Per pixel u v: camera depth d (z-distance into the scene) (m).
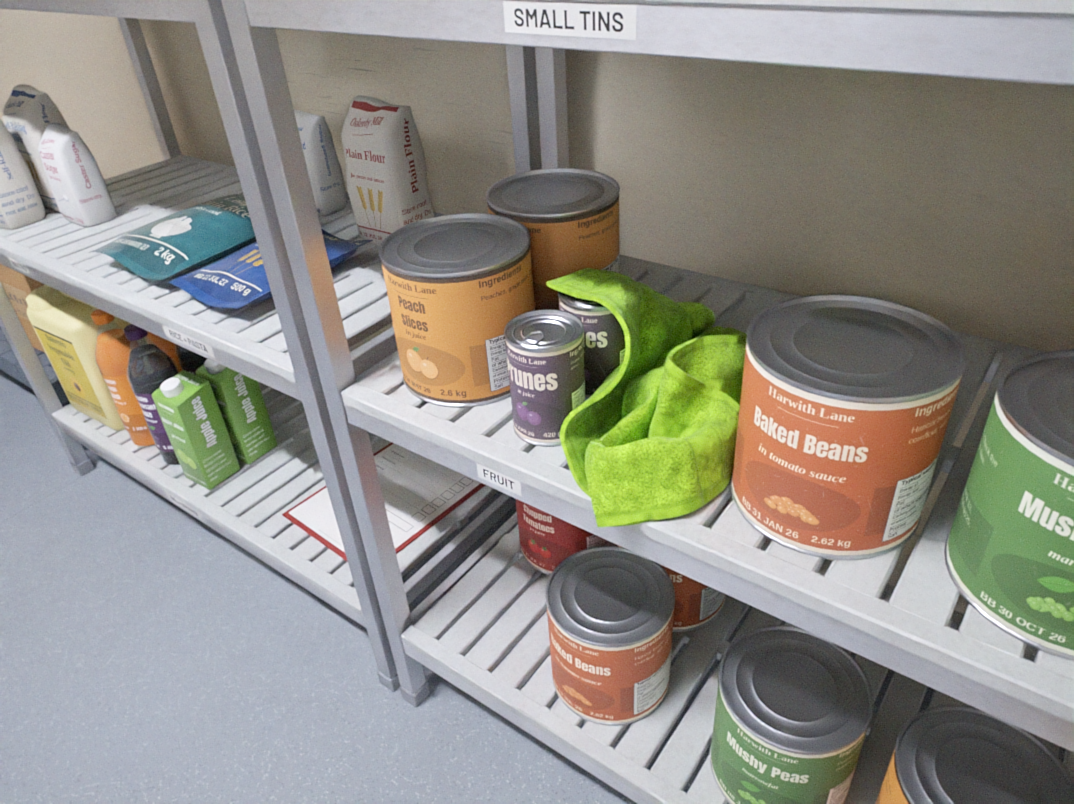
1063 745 0.515
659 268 1.057
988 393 0.773
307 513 1.301
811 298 0.642
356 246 1.116
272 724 1.174
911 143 0.842
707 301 0.969
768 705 0.795
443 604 1.125
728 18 0.415
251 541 1.264
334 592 1.160
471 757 1.110
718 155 0.982
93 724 1.194
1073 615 0.501
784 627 0.869
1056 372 0.537
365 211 1.156
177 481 1.403
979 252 0.855
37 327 1.486
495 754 1.111
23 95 1.333
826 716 0.780
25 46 1.937
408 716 1.170
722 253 1.047
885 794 0.765
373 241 1.183
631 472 0.663
